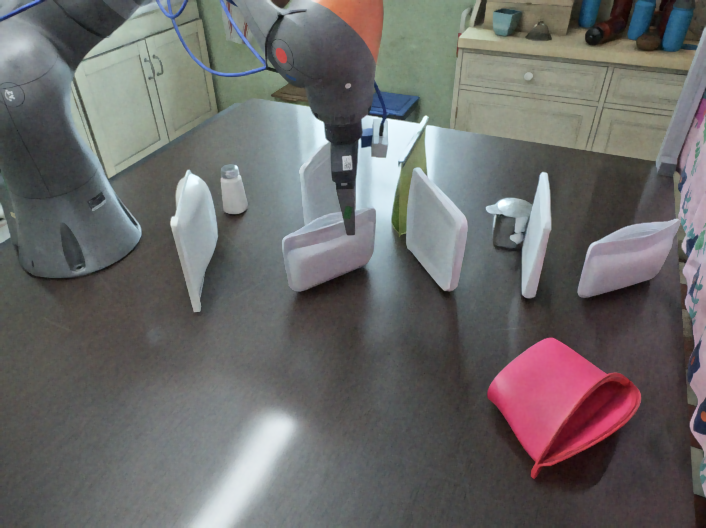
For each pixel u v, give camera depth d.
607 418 0.697
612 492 0.673
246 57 3.233
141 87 2.883
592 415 0.752
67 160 0.949
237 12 2.956
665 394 0.794
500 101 2.277
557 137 2.261
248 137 1.559
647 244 0.906
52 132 0.898
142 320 0.942
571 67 2.089
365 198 1.267
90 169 1.006
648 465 0.702
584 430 0.699
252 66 3.252
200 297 0.983
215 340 0.899
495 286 1.000
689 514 0.649
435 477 0.694
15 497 0.681
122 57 2.710
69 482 0.697
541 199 0.925
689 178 1.213
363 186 1.314
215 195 1.291
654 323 0.914
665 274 1.020
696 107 1.254
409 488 0.682
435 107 2.916
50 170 0.940
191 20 3.194
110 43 2.646
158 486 0.690
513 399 0.730
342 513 0.658
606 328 0.907
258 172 1.382
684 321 2.055
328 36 0.690
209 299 0.984
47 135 0.895
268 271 1.048
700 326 0.868
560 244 1.105
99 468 0.712
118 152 2.843
